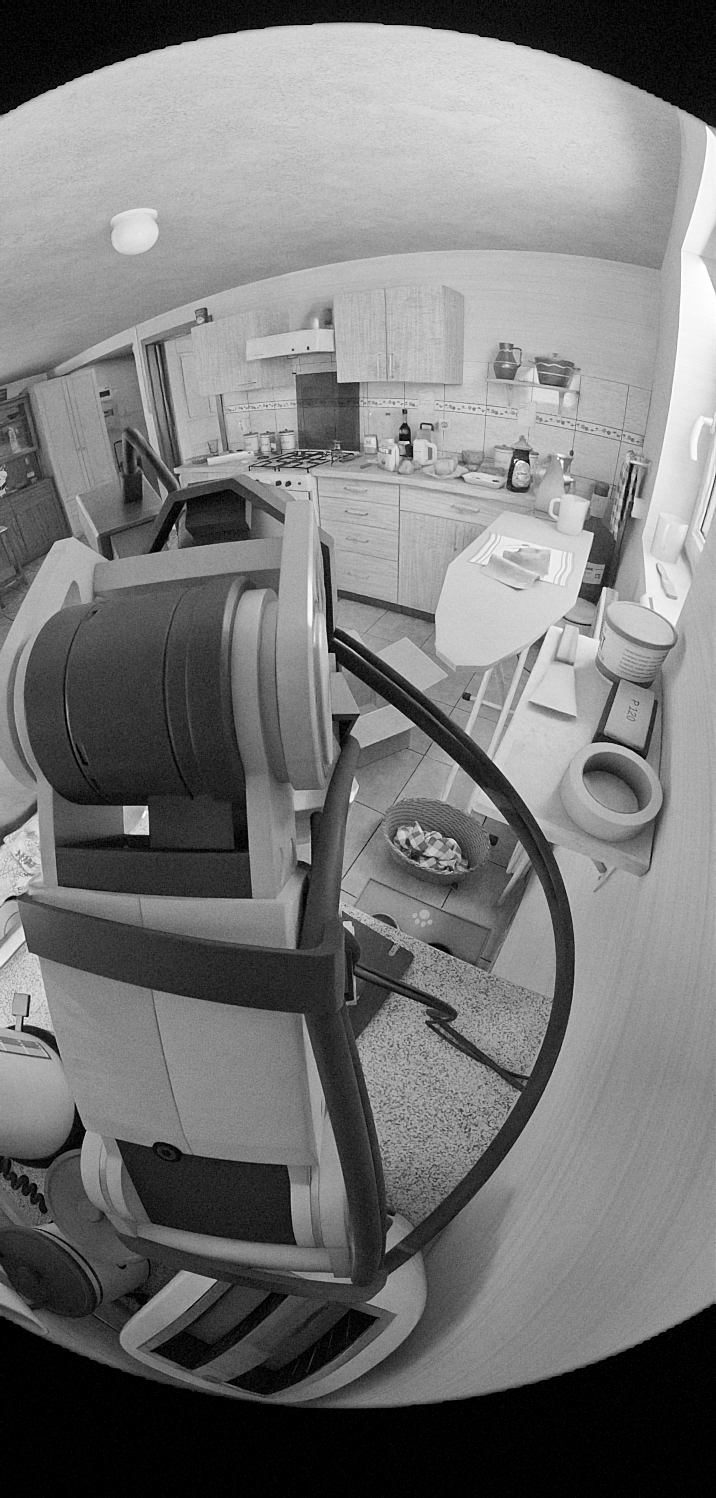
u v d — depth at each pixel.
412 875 1.378
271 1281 0.055
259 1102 0.074
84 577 0.117
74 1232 0.127
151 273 1.386
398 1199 0.249
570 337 1.483
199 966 0.073
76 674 0.080
